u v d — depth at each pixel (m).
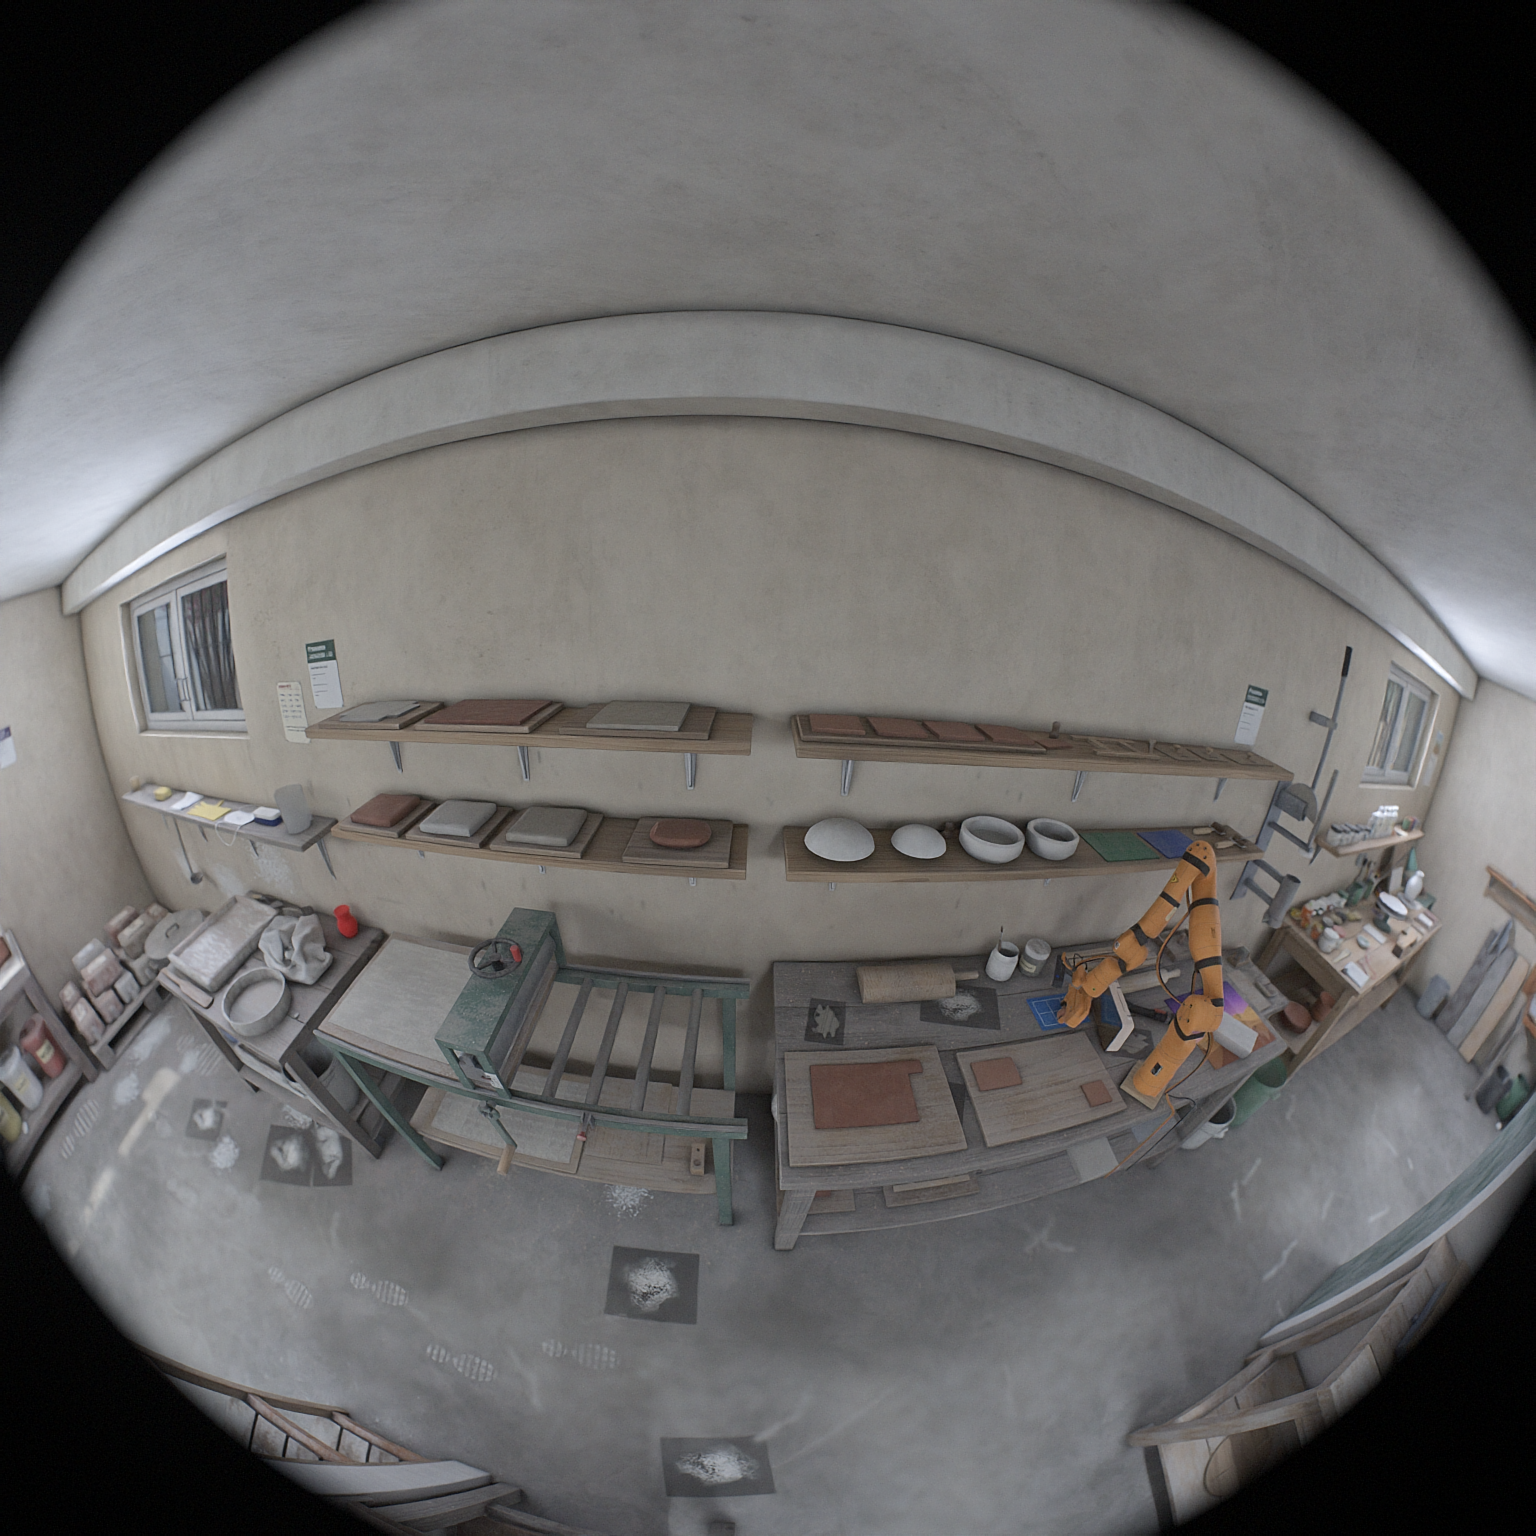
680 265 0.534
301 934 1.161
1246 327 0.315
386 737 0.932
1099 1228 1.001
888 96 0.156
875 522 1.007
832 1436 0.433
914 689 1.153
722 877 1.076
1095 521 0.990
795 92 0.163
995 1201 1.067
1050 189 0.243
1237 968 1.482
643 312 0.692
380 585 1.000
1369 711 1.185
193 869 1.366
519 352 0.701
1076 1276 0.843
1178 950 1.381
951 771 1.234
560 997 1.527
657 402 0.797
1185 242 0.223
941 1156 0.820
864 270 0.535
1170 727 1.201
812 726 1.015
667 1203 1.250
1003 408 0.775
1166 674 1.139
